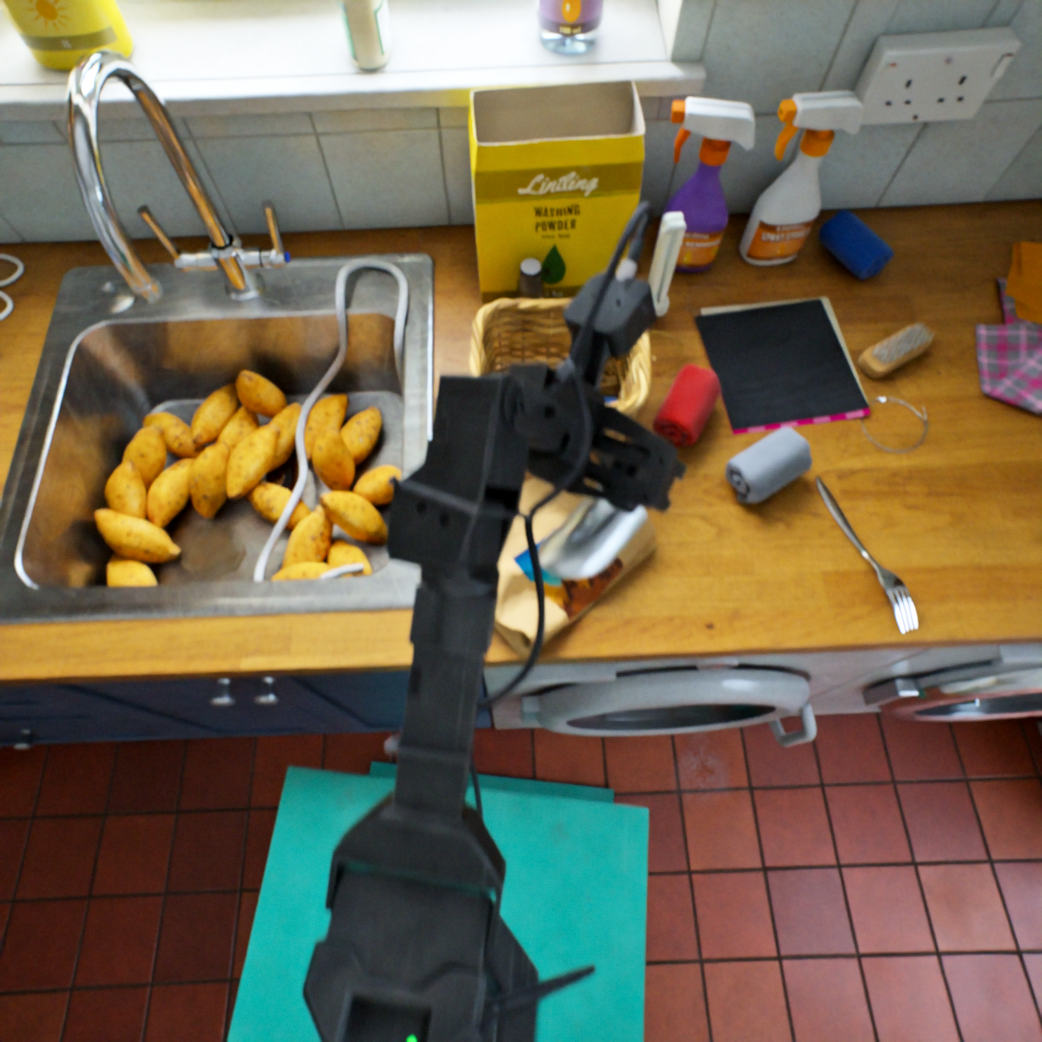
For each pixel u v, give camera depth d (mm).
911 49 753
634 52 791
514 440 387
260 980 737
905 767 1521
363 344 985
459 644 387
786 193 849
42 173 887
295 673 765
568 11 745
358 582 774
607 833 788
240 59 799
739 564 775
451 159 887
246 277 912
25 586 779
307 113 824
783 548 782
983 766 1519
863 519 794
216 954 1405
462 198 944
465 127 849
